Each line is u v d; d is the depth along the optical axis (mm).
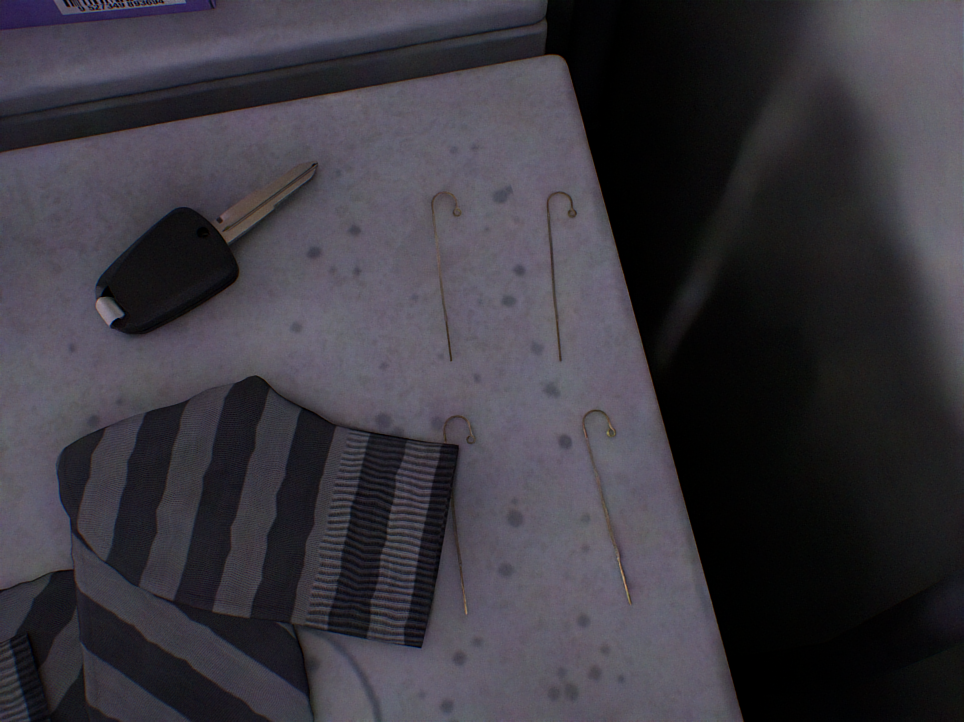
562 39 803
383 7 405
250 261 370
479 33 423
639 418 351
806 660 457
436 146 385
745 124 568
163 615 325
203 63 404
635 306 933
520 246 372
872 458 486
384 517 337
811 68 470
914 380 429
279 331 361
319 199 378
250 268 369
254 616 323
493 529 339
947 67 361
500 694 322
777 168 534
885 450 470
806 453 572
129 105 419
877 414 471
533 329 362
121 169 382
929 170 386
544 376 356
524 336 361
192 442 337
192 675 319
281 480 339
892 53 396
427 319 363
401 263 370
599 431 350
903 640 372
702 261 699
